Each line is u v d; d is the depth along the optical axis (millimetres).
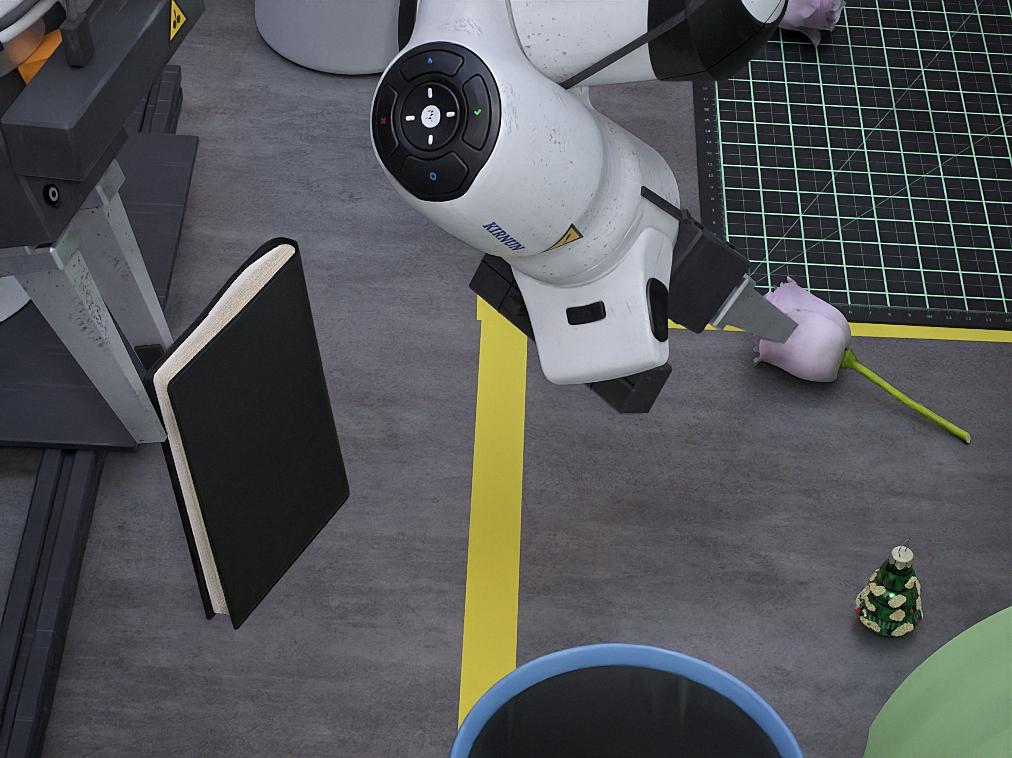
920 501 1352
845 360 1404
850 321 1465
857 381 1426
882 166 1584
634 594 1287
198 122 1589
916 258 1512
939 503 1351
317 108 1607
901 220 1541
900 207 1551
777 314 1317
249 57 1648
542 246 1087
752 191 1557
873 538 1328
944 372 1436
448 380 1409
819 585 1299
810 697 1239
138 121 1536
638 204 1120
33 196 904
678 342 1445
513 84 1029
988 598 1298
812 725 1225
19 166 860
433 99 1033
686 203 1548
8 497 1320
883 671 1255
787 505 1344
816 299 1406
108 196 965
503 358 1426
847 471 1367
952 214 1548
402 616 1268
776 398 1411
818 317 1392
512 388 1406
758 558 1312
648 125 1611
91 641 1244
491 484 1345
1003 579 1309
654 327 1133
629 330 1134
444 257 1495
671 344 1443
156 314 1004
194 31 1669
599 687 1059
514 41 1072
